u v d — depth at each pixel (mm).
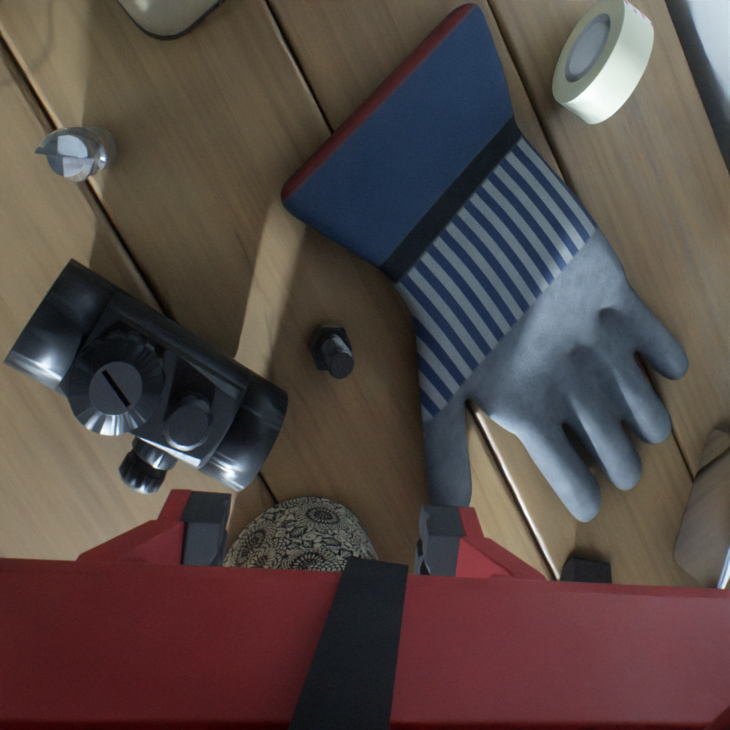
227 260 329
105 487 314
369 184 334
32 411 302
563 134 391
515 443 390
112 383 253
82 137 240
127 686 109
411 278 343
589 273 378
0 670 108
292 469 345
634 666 130
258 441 288
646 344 399
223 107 325
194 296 324
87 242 307
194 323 325
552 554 402
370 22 348
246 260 332
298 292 342
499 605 140
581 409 379
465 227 353
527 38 380
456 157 351
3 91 293
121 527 318
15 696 104
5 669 108
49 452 306
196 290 324
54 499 307
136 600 126
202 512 174
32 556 305
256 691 111
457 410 357
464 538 180
